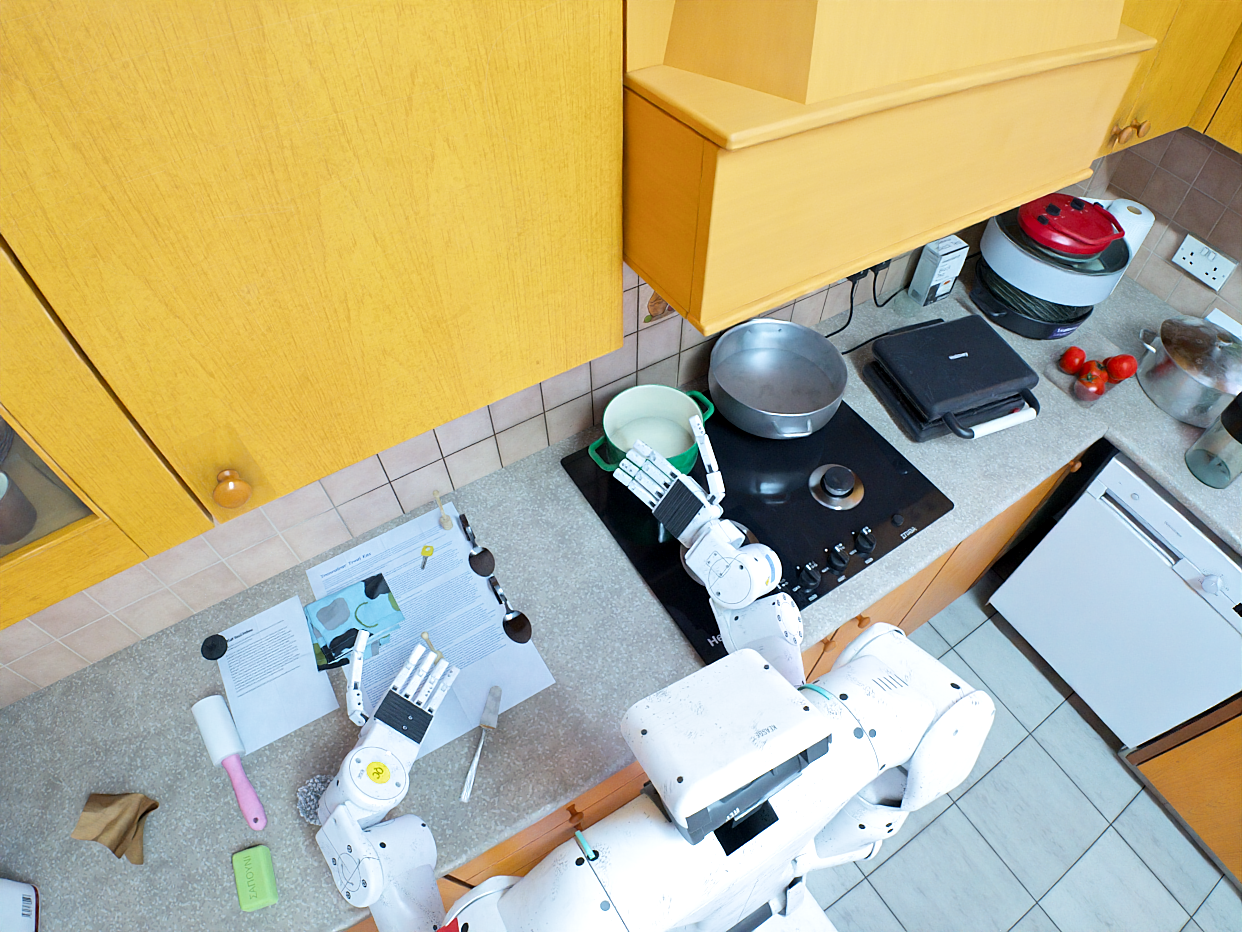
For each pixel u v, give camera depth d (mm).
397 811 948
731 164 486
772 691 471
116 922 825
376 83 424
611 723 1033
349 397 596
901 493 1289
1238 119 1108
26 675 998
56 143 338
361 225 490
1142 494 1412
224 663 1082
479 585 1179
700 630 1120
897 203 632
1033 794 1784
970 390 1303
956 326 1421
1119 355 1419
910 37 499
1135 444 1376
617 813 537
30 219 356
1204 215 1502
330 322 533
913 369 1337
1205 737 1472
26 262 370
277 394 550
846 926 1601
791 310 1506
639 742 469
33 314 393
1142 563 1484
